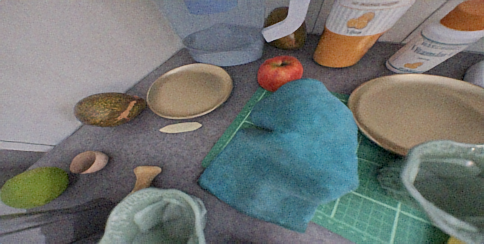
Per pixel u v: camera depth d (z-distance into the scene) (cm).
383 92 21.3
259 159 18.4
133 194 14.1
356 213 15.2
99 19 24.2
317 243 14.7
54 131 27.7
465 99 18.9
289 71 19.5
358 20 17.1
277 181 15.7
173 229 16.9
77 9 21.8
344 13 17.3
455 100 19.1
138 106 25.5
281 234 15.6
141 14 28.2
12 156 106.1
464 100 18.9
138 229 14.7
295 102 14.2
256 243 15.5
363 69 24.4
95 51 26.0
